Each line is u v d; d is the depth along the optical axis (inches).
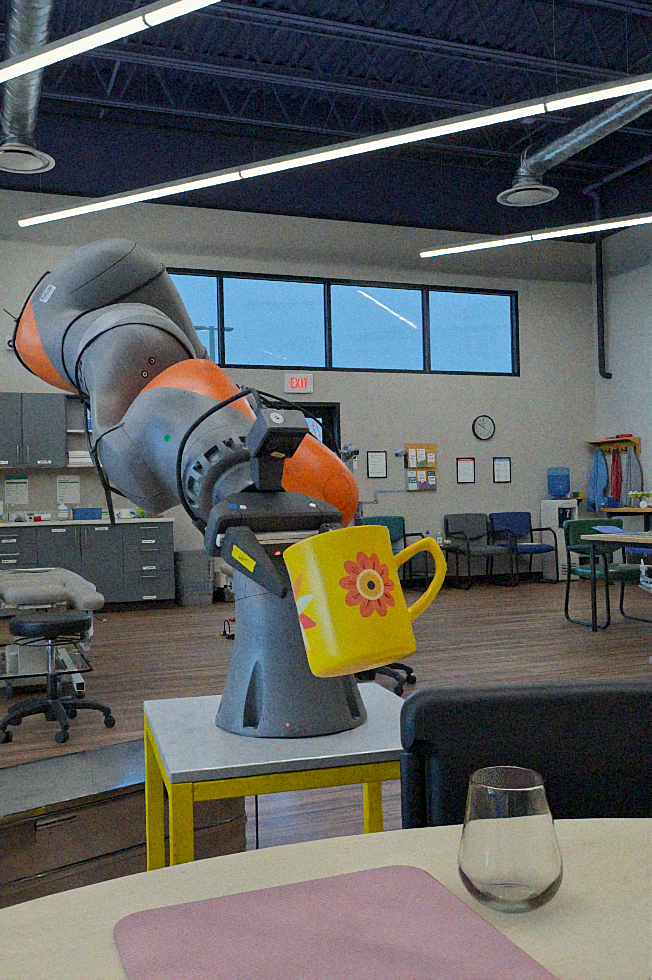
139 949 27.41
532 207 442.94
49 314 46.25
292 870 33.34
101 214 369.75
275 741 51.94
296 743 51.42
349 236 408.42
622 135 431.54
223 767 47.31
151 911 29.92
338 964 26.26
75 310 46.37
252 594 55.22
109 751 105.72
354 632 26.26
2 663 220.17
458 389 427.00
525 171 332.21
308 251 401.35
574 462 449.49
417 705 44.29
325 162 404.82
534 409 441.70
